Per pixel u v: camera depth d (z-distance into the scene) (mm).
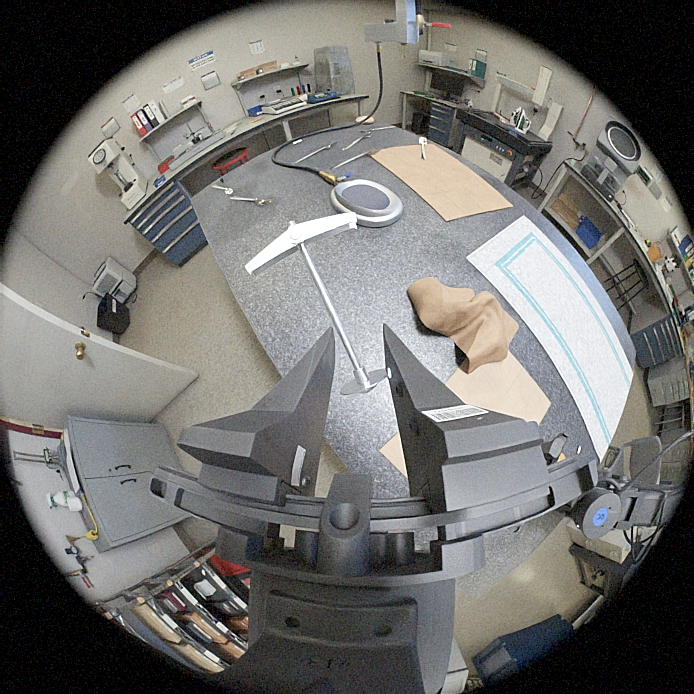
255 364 1413
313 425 86
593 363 324
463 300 382
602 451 261
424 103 1869
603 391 302
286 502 57
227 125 1208
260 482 54
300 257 446
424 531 291
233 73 651
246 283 441
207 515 54
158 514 751
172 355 1494
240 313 1525
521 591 696
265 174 568
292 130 1684
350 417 355
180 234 1426
